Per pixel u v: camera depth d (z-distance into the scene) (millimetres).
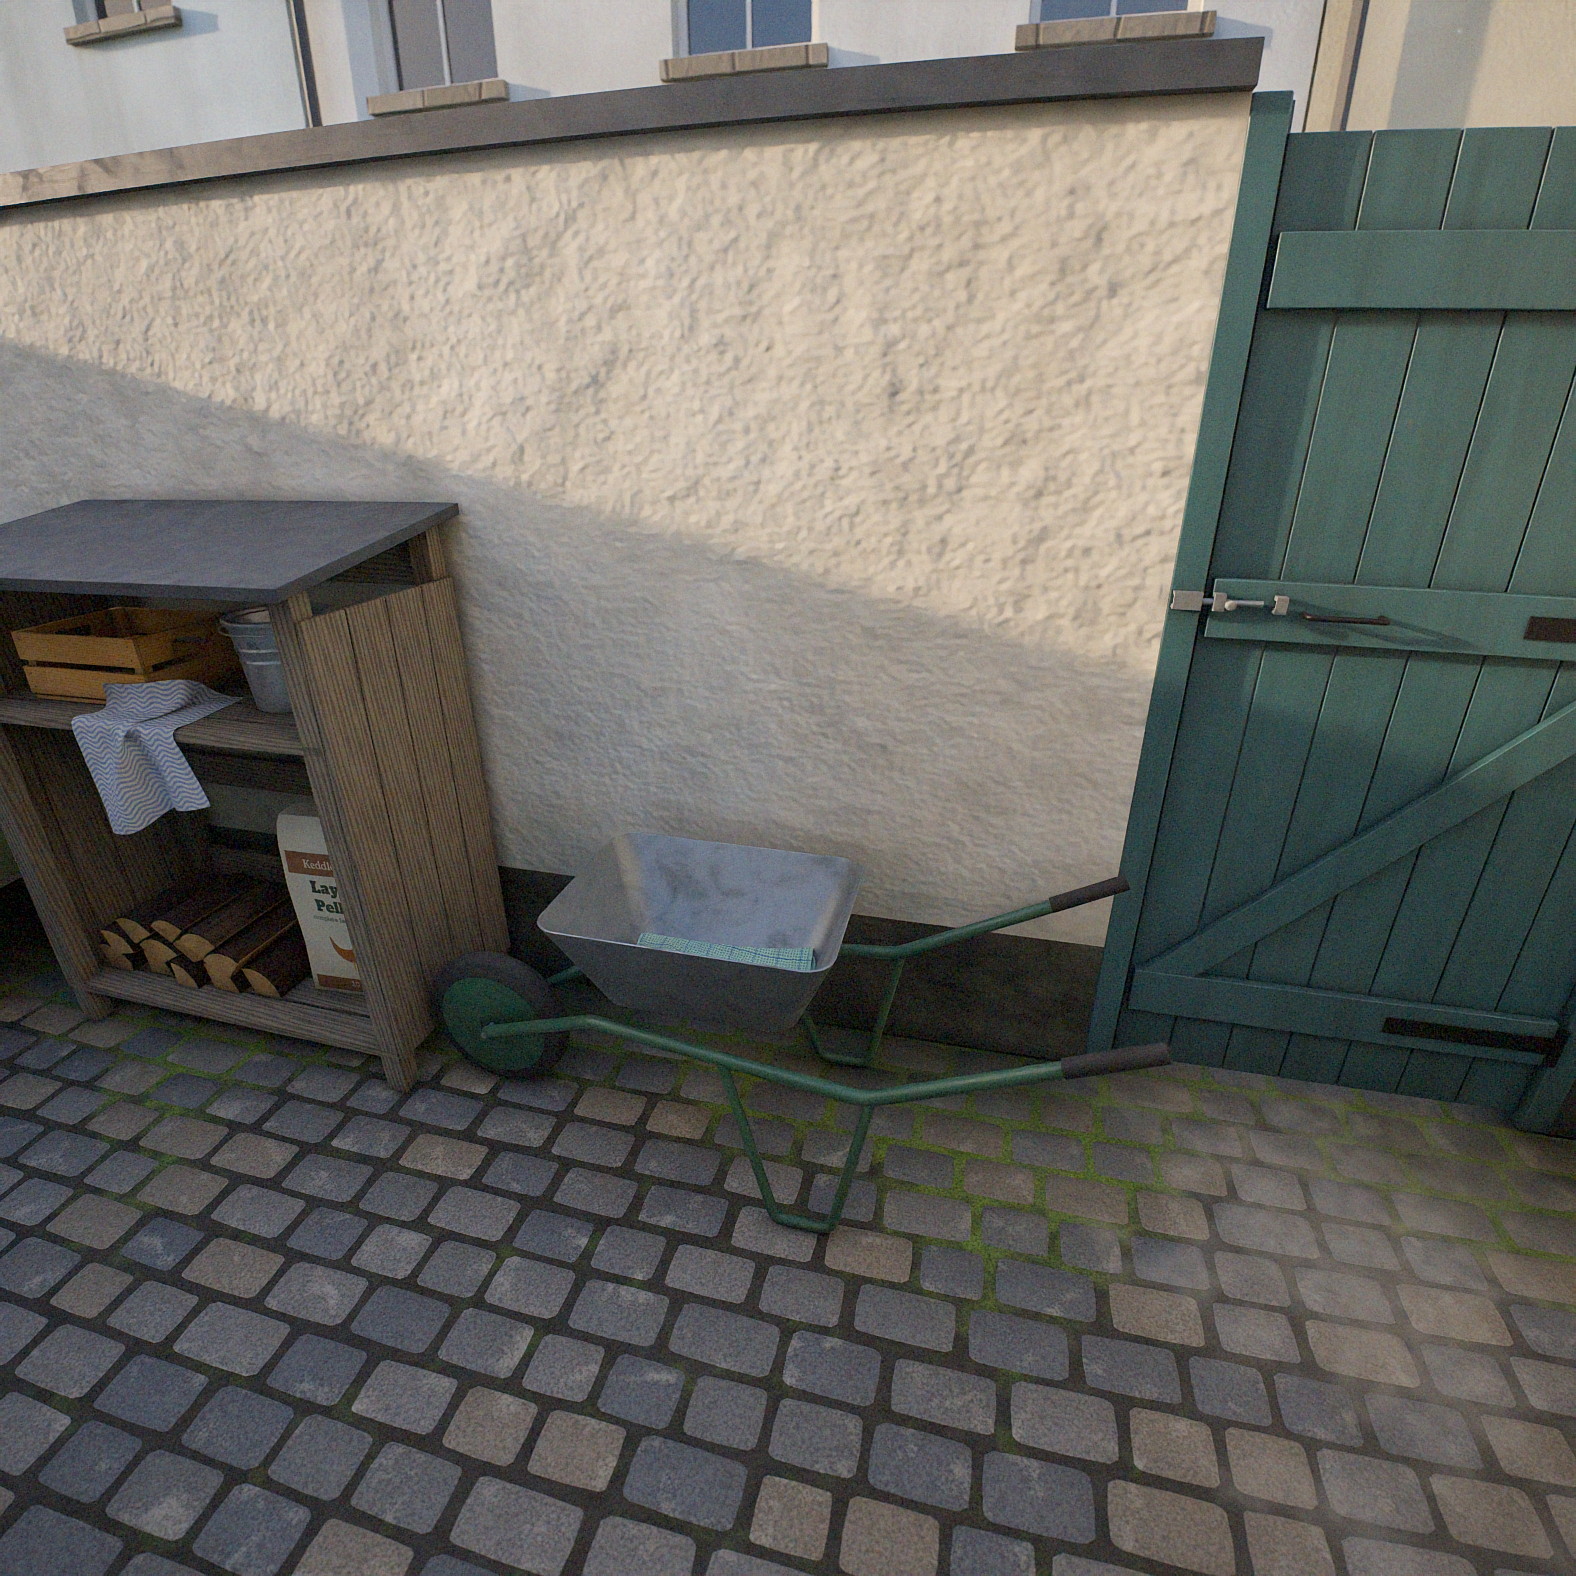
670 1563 1104
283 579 1394
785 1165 1728
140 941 2084
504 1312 1436
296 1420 1267
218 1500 1163
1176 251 1324
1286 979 1796
